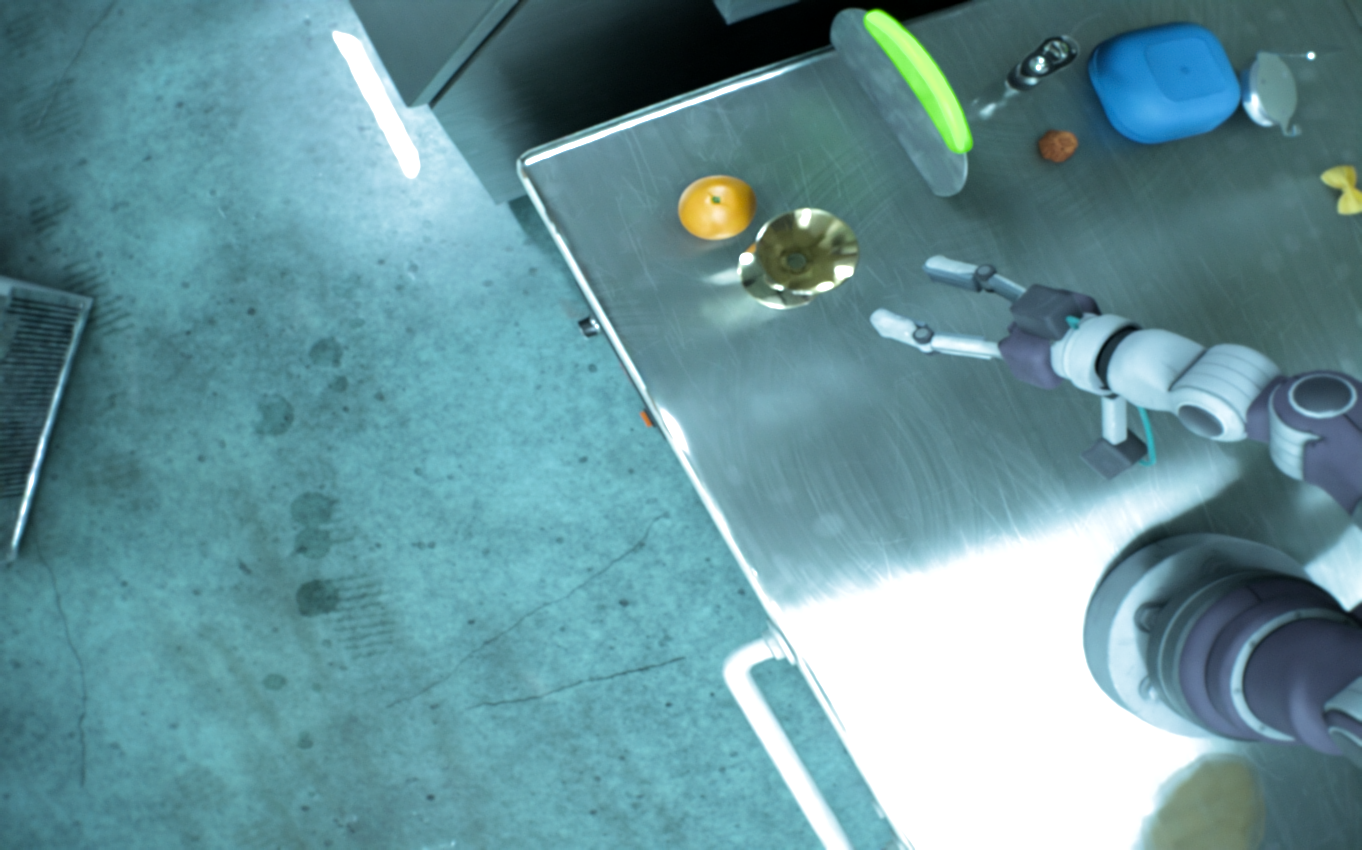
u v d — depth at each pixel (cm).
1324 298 80.3
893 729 78.5
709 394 77.6
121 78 158.5
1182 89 74.9
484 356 162.0
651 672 163.6
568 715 162.9
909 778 78.5
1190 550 74.9
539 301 162.4
